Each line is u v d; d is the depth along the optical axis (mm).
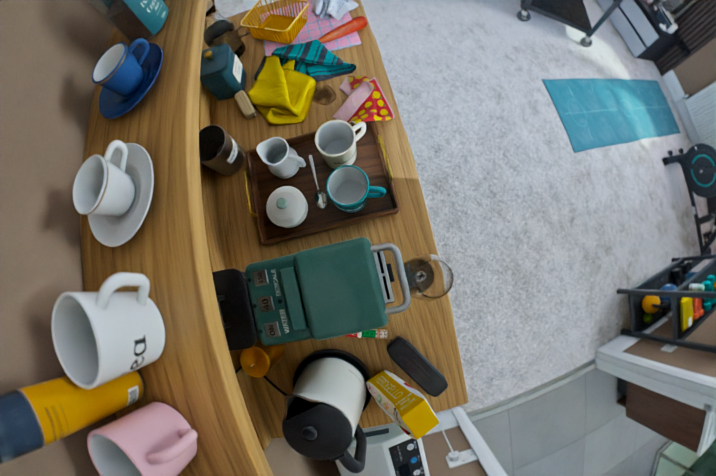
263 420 591
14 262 150
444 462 988
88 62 266
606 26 1791
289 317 395
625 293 1404
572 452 1343
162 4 276
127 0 213
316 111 698
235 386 254
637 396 1167
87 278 252
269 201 597
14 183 156
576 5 1589
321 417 397
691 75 1355
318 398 420
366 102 688
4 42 101
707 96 1225
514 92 1669
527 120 1642
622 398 1370
